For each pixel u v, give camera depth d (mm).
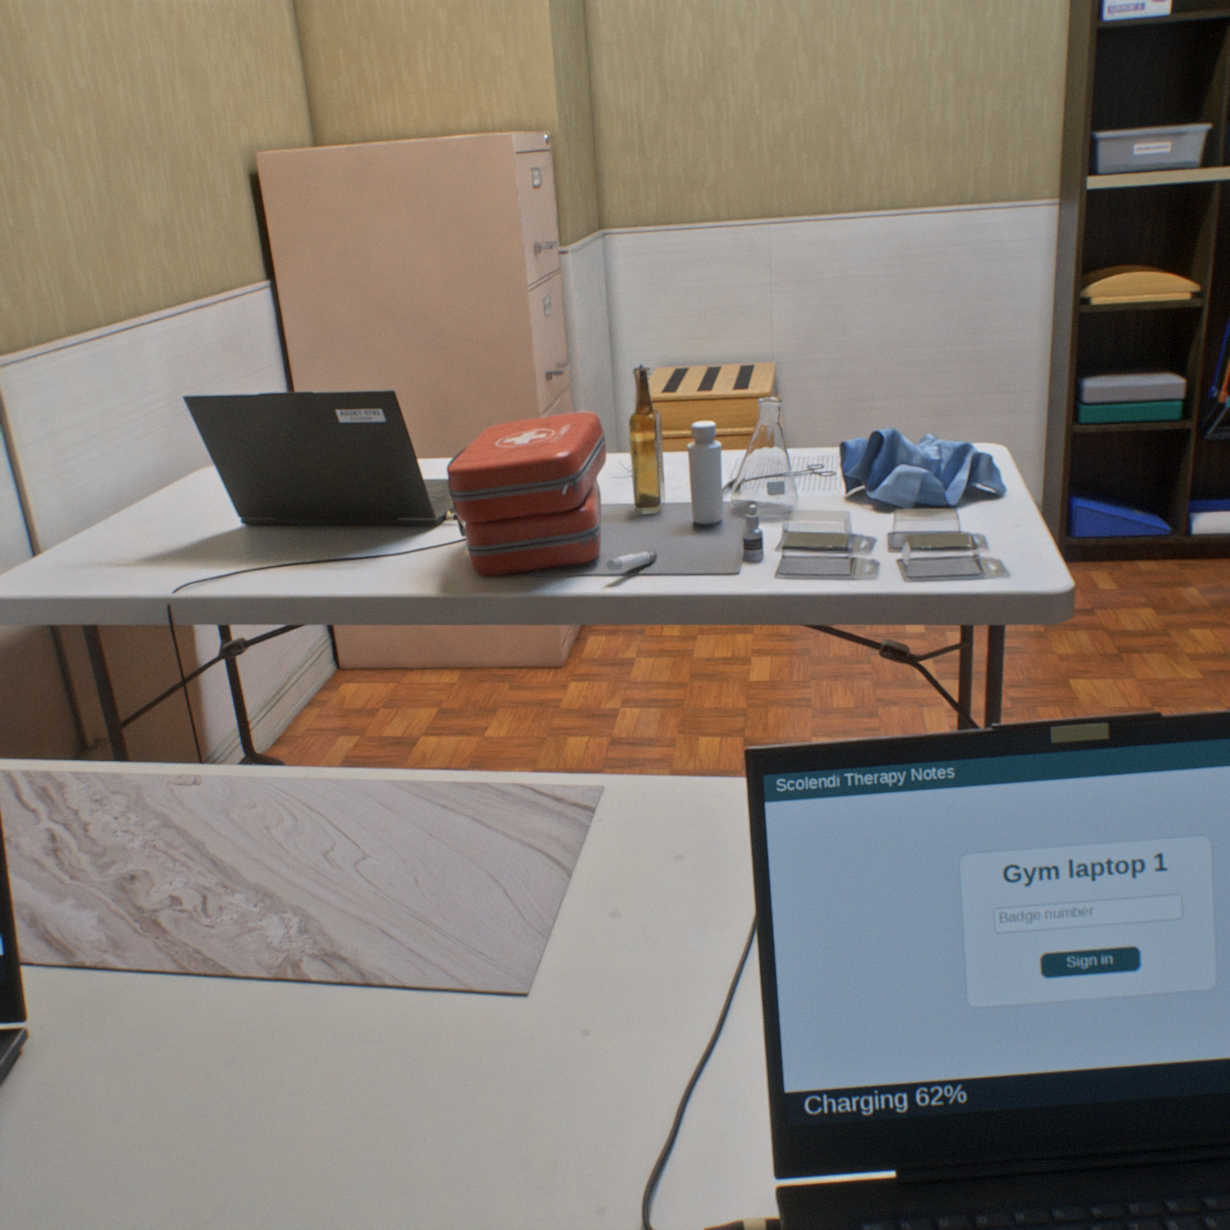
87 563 1893
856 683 2985
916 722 2768
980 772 640
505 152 2762
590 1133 725
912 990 649
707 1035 796
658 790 1101
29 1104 783
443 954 894
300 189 2861
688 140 3669
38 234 2082
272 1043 820
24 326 2040
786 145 3633
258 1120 755
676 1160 701
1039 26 3424
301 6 3148
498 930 917
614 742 2787
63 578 1830
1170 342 3634
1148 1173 649
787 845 643
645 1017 817
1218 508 3685
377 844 1045
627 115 3669
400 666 3280
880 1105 654
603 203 3771
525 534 1658
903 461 1863
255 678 2854
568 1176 696
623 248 3803
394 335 2954
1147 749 639
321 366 3009
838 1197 649
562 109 3218
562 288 3282
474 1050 799
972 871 644
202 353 2627
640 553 1657
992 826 642
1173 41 3353
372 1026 829
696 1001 828
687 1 3534
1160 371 3552
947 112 3537
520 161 2822
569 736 2832
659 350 3901
